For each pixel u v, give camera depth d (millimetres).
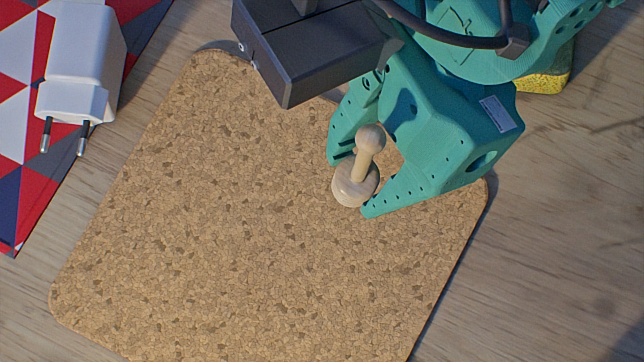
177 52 772
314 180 743
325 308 719
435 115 555
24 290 728
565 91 761
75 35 712
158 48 773
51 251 735
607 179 743
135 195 741
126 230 735
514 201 740
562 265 728
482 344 715
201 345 714
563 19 506
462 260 730
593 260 729
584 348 713
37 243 736
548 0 506
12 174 747
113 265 729
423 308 719
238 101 758
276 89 523
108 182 747
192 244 732
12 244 734
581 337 715
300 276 725
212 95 760
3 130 755
